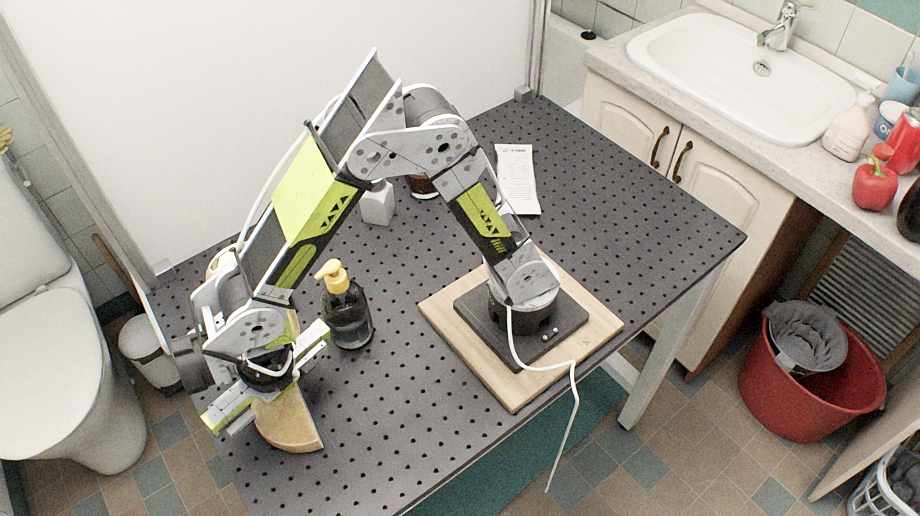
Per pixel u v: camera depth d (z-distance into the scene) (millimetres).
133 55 666
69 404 1096
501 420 726
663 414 1544
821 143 1026
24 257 1282
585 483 1425
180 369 535
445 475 679
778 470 1416
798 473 1405
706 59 1361
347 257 913
